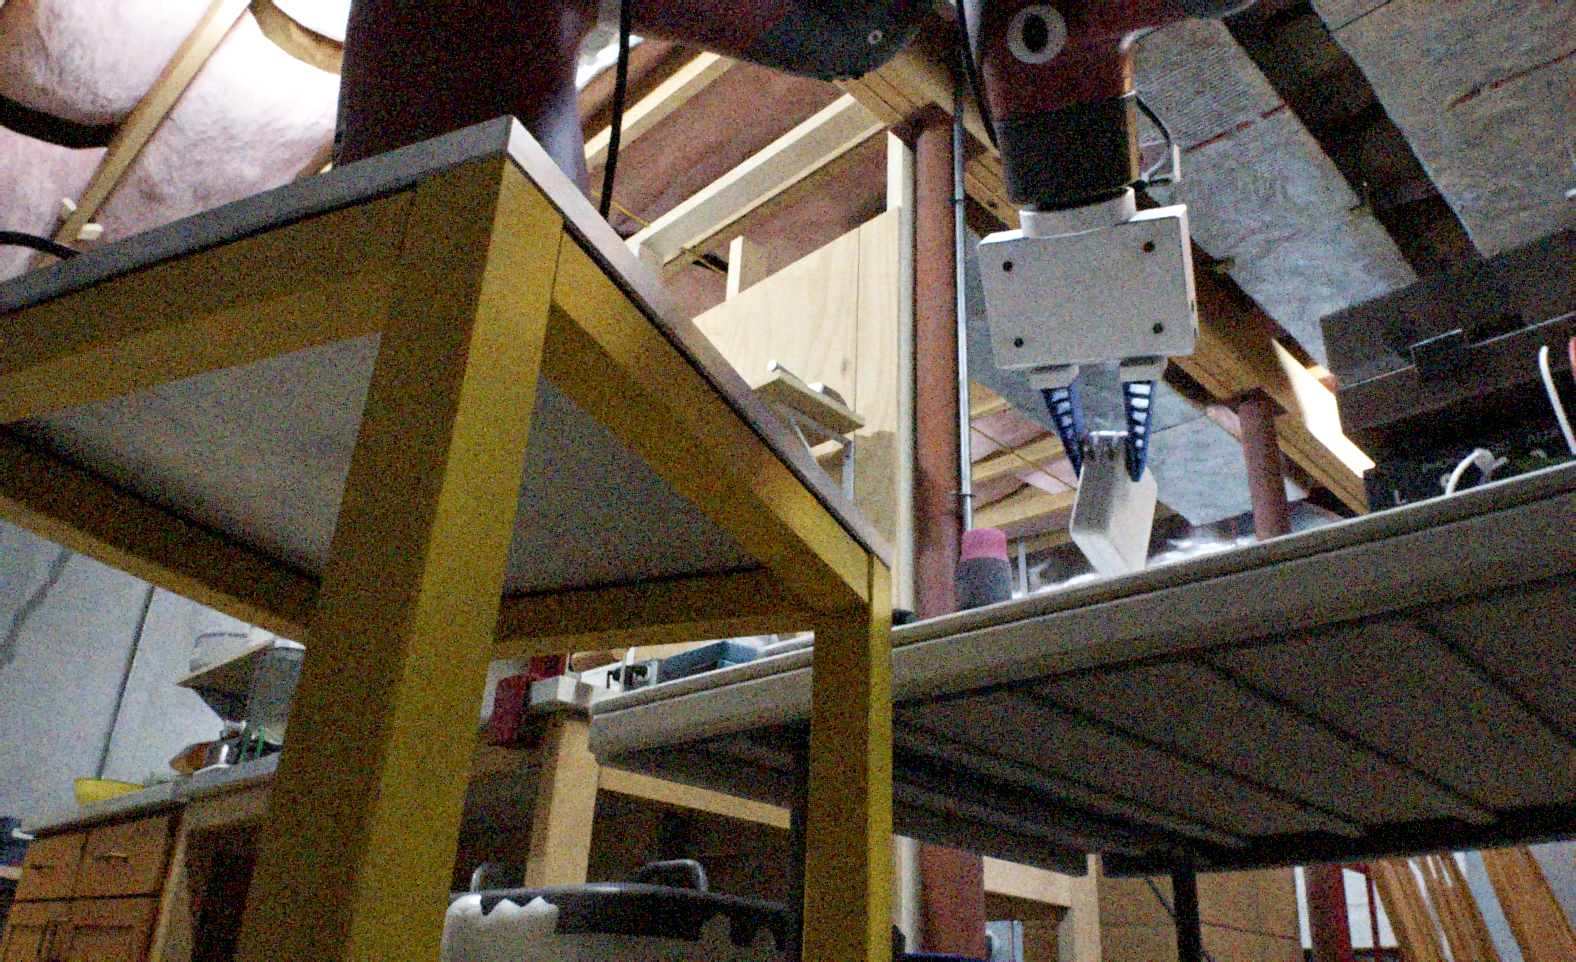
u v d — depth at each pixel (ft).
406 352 1.033
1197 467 12.233
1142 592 1.885
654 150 9.273
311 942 0.799
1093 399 10.993
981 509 15.341
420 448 0.970
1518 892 7.740
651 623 2.097
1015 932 17.880
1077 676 2.035
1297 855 3.779
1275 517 9.792
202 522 2.005
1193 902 3.761
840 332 7.308
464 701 0.936
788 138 8.649
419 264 1.080
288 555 2.130
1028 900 6.704
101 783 9.849
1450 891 7.147
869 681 1.863
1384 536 1.638
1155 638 1.835
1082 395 10.951
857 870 1.739
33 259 10.812
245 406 1.606
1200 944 3.707
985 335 10.121
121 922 7.507
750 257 8.644
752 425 1.572
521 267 1.099
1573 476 1.471
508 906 3.324
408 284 1.074
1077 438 2.494
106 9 8.193
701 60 8.227
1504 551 1.505
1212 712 2.506
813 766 1.840
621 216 10.043
